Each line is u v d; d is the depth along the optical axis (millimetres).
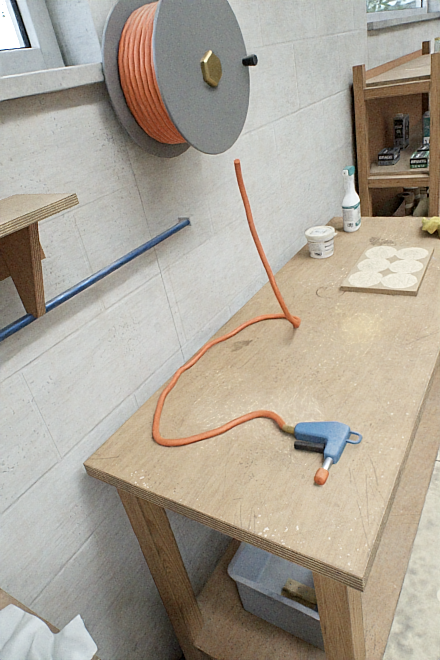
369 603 1271
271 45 1525
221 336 1311
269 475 870
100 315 1023
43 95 855
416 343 1148
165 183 1159
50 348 923
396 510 1501
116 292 1057
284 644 1220
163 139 1040
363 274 1483
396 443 884
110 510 1111
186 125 939
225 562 1447
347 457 875
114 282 1048
